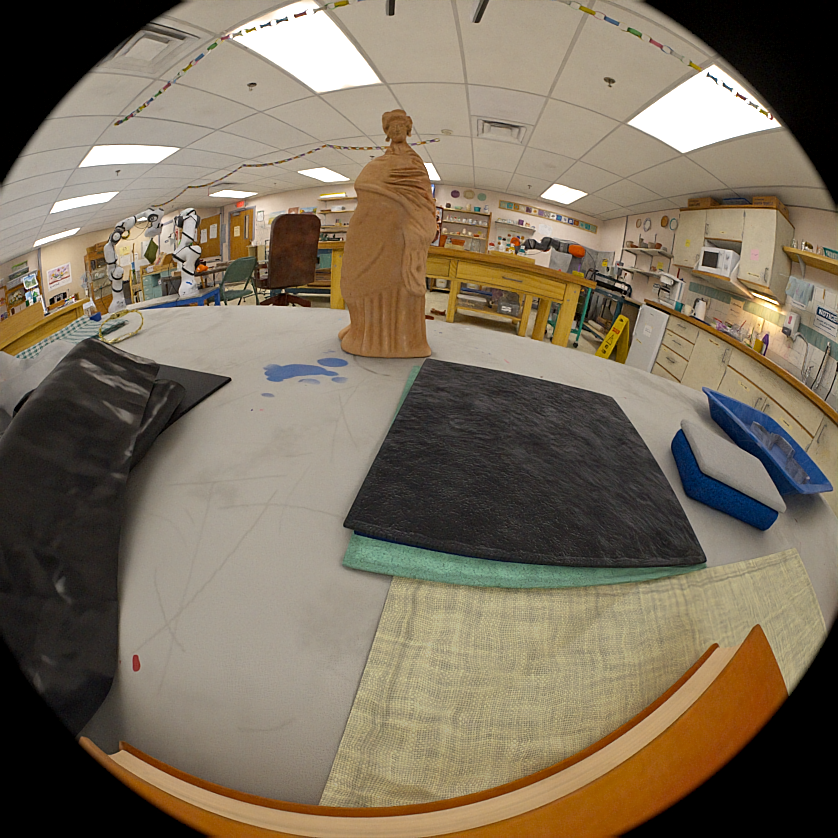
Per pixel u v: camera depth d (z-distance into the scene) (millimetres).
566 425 177
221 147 1846
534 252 4879
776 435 195
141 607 54
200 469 119
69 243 2138
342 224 5317
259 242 5772
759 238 676
